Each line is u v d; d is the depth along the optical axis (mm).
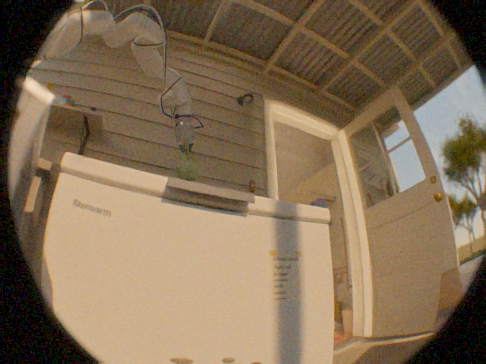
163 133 1314
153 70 687
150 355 329
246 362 416
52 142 903
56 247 338
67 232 373
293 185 4304
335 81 2213
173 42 1696
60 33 303
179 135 877
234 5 1469
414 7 1147
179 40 1745
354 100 2430
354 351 977
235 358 413
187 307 440
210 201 600
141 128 1254
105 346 284
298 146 3206
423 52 1581
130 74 1387
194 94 1574
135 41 600
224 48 1862
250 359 425
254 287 540
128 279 407
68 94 1062
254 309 508
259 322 494
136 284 411
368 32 1579
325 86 2146
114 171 502
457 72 1560
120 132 1167
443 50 1433
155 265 456
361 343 1106
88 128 1008
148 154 1205
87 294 333
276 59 1882
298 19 1582
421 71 1789
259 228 632
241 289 523
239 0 1403
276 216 686
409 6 1086
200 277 493
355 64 1926
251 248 592
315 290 613
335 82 2223
